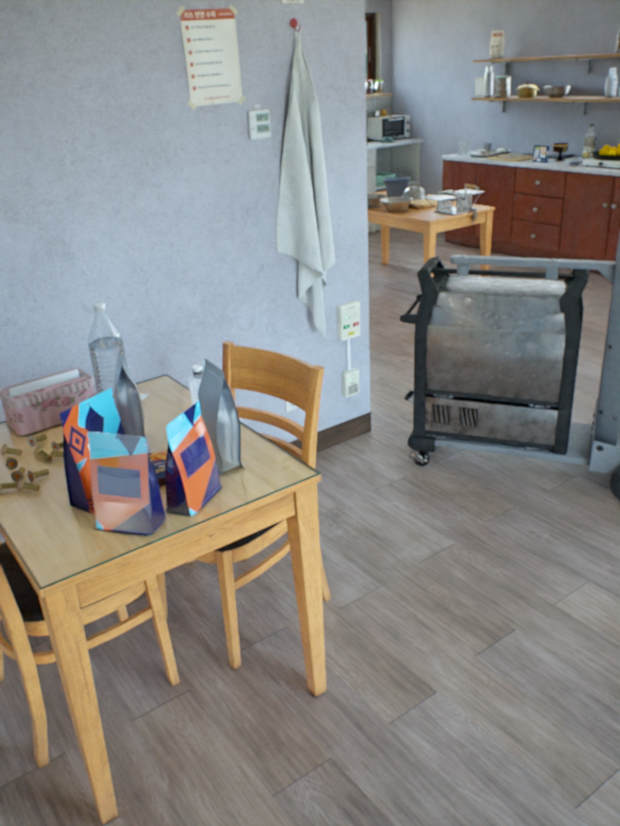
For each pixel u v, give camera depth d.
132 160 2.512
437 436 3.251
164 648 2.132
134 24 2.374
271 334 3.087
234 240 2.841
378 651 2.281
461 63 6.971
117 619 2.474
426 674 2.187
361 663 2.239
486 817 1.770
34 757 1.991
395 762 1.920
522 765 1.893
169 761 1.958
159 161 2.568
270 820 1.791
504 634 2.320
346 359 3.379
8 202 2.326
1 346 2.456
